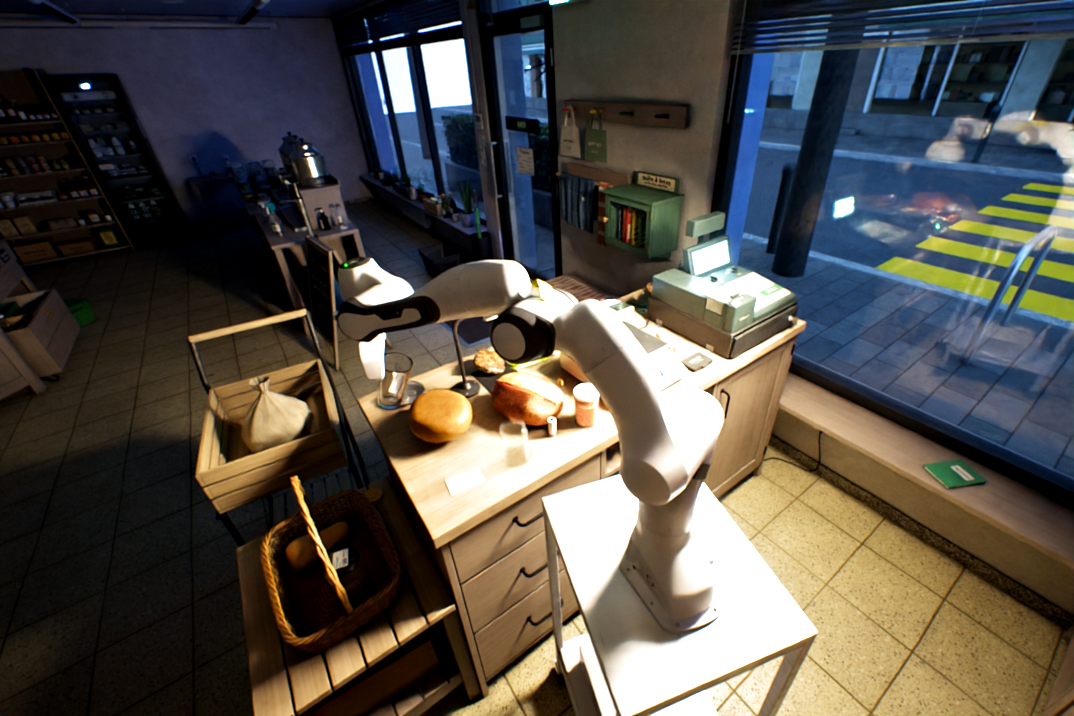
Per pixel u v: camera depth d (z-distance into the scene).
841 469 2.181
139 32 5.299
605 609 0.872
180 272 5.039
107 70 5.272
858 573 1.849
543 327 0.760
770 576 0.915
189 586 1.906
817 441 2.237
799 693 1.509
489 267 0.832
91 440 2.711
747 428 1.971
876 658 1.587
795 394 2.150
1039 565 1.653
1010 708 1.454
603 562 0.954
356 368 3.269
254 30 5.872
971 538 1.810
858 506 2.121
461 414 1.262
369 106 6.545
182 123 5.824
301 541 1.297
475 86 3.749
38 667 1.661
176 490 2.356
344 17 5.856
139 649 1.701
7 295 3.179
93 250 5.528
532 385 1.341
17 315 3.437
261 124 6.298
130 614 1.814
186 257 5.460
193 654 1.679
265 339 3.680
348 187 7.260
